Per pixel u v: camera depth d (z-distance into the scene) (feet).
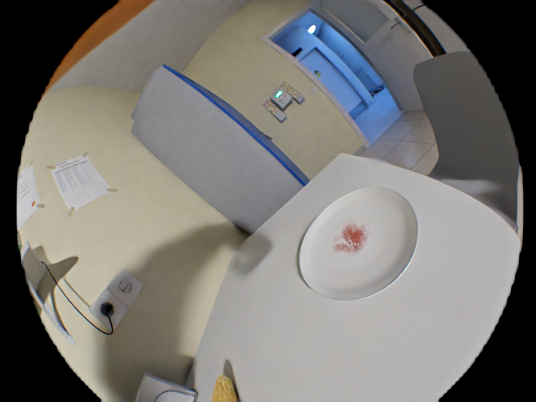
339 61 6.974
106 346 0.359
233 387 0.396
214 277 1.742
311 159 5.846
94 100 1.313
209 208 2.624
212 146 2.123
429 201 0.383
